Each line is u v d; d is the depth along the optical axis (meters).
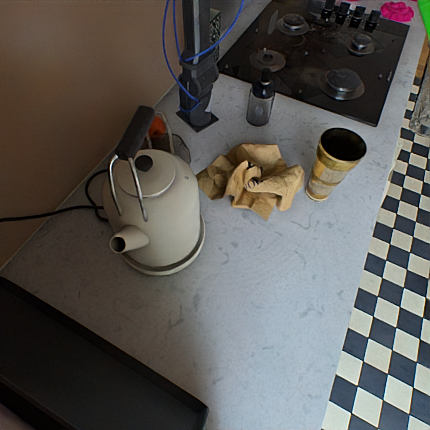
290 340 0.536
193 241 0.571
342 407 1.255
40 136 0.544
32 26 0.451
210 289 0.579
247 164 0.643
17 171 0.531
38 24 0.458
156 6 0.683
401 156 1.993
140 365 0.501
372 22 1.088
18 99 0.478
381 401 1.269
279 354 0.524
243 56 0.965
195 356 0.518
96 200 0.676
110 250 0.614
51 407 0.246
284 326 0.548
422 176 1.910
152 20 0.690
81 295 0.566
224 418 0.474
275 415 0.478
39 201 0.606
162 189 0.444
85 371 0.368
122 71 0.669
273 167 0.723
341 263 0.615
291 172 0.650
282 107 0.856
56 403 0.256
